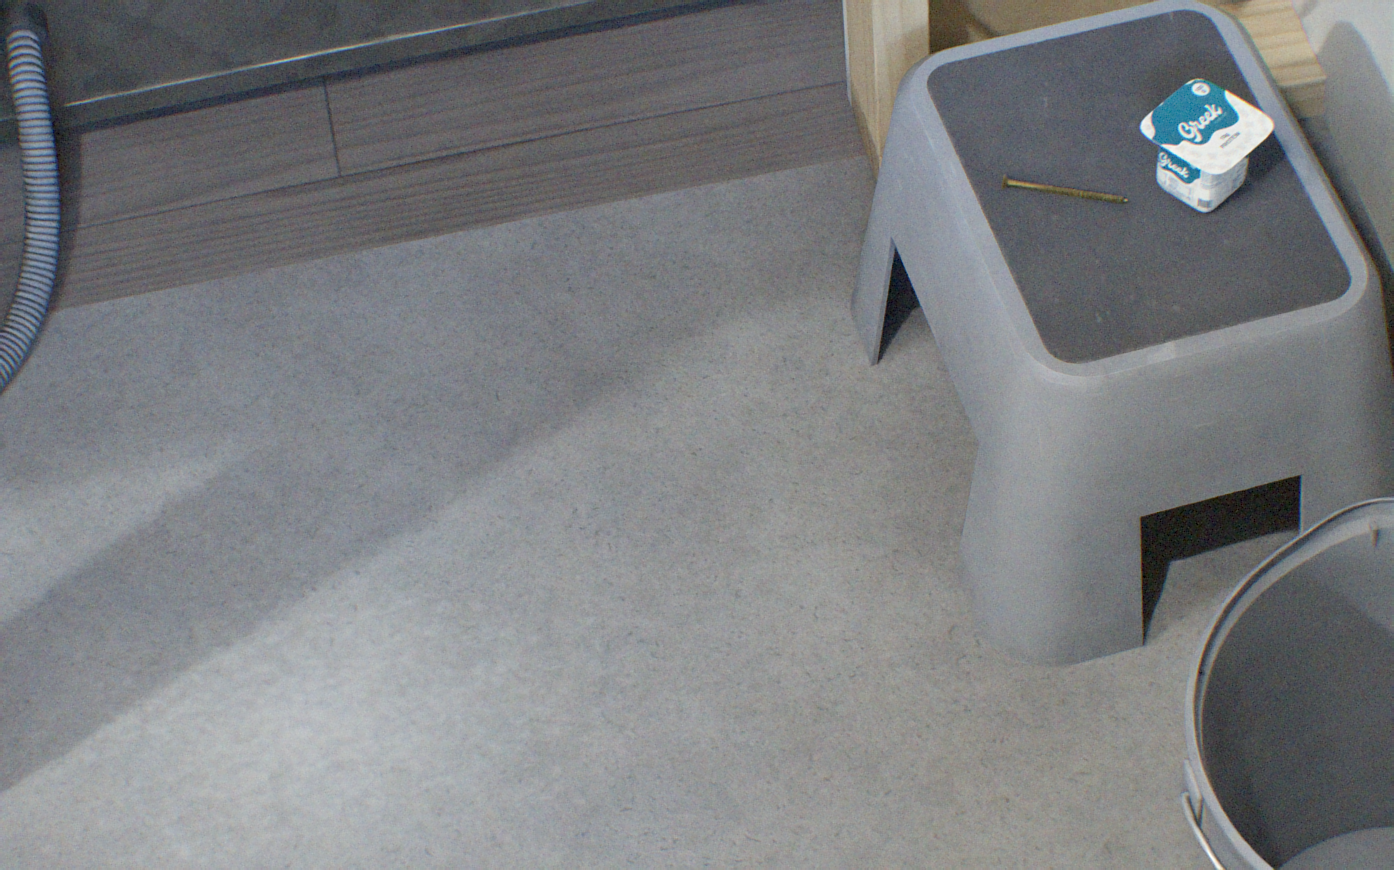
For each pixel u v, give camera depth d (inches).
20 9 91.76
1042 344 77.91
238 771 82.47
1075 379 77.25
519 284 91.90
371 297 91.97
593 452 88.05
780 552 85.61
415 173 94.81
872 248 87.43
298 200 94.47
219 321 91.81
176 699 83.95
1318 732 76.11
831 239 92.18
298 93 97.17
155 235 94.02
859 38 91.01
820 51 96.80
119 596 86.11
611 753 82.11
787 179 93.70
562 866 80.17
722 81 96.28
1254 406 78.68
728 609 84.60
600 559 85.84
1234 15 94.56
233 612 85.55
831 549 85.56
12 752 83.24
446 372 90.10
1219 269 78.96
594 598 85.09
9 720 83.87
